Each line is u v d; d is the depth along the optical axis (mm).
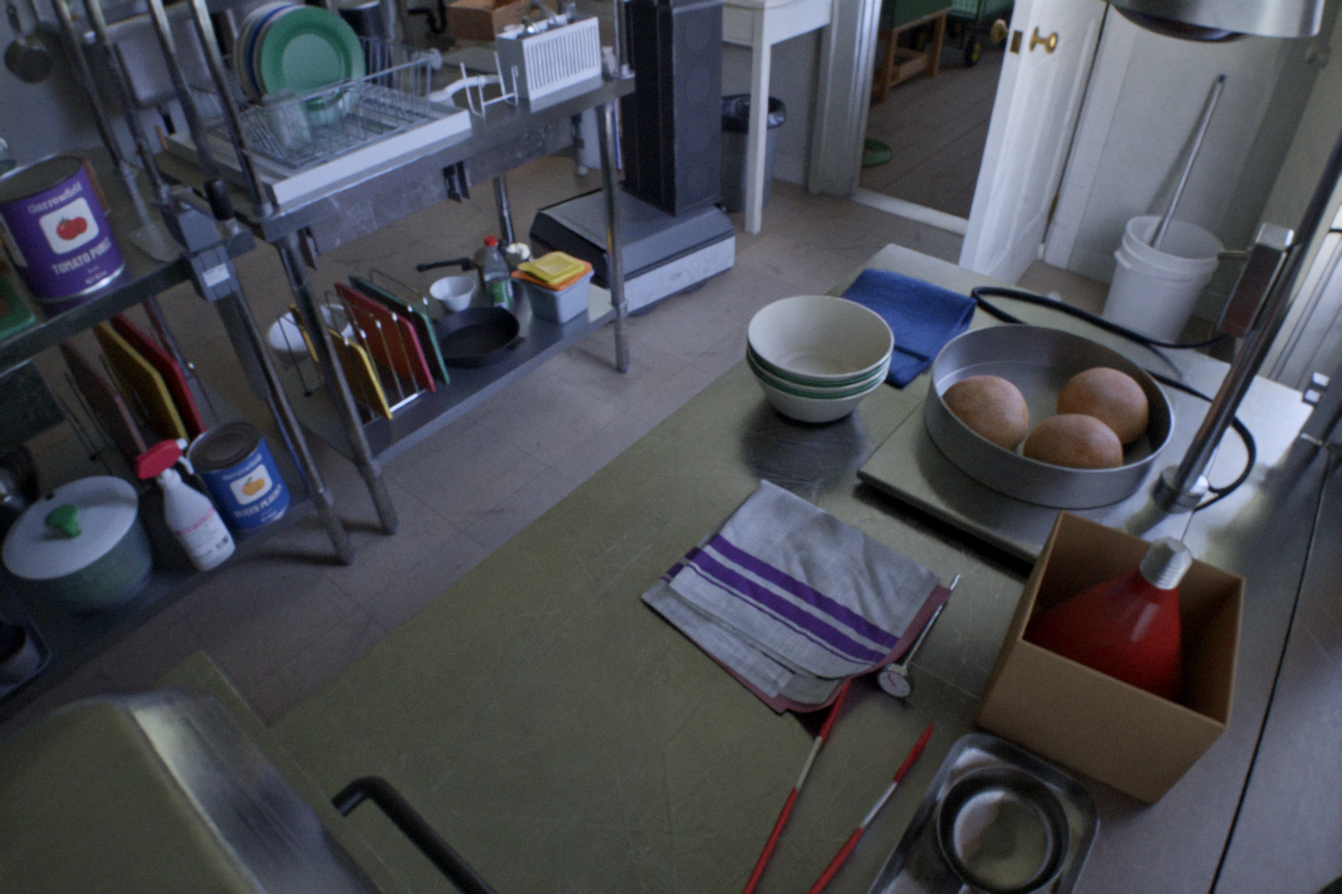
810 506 717
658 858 511
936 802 532
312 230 1510
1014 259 2621
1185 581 559
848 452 800
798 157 3400
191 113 1319
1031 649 499
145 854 239
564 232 2613
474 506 2037
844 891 492
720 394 875
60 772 259
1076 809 520
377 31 1766
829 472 779
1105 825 515
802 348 873
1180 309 2331
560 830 526
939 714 584
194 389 2025
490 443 2219
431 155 1534
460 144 1576
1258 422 823
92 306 1158
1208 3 441
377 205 1599
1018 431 740
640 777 553
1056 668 497
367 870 296
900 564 677
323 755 567
